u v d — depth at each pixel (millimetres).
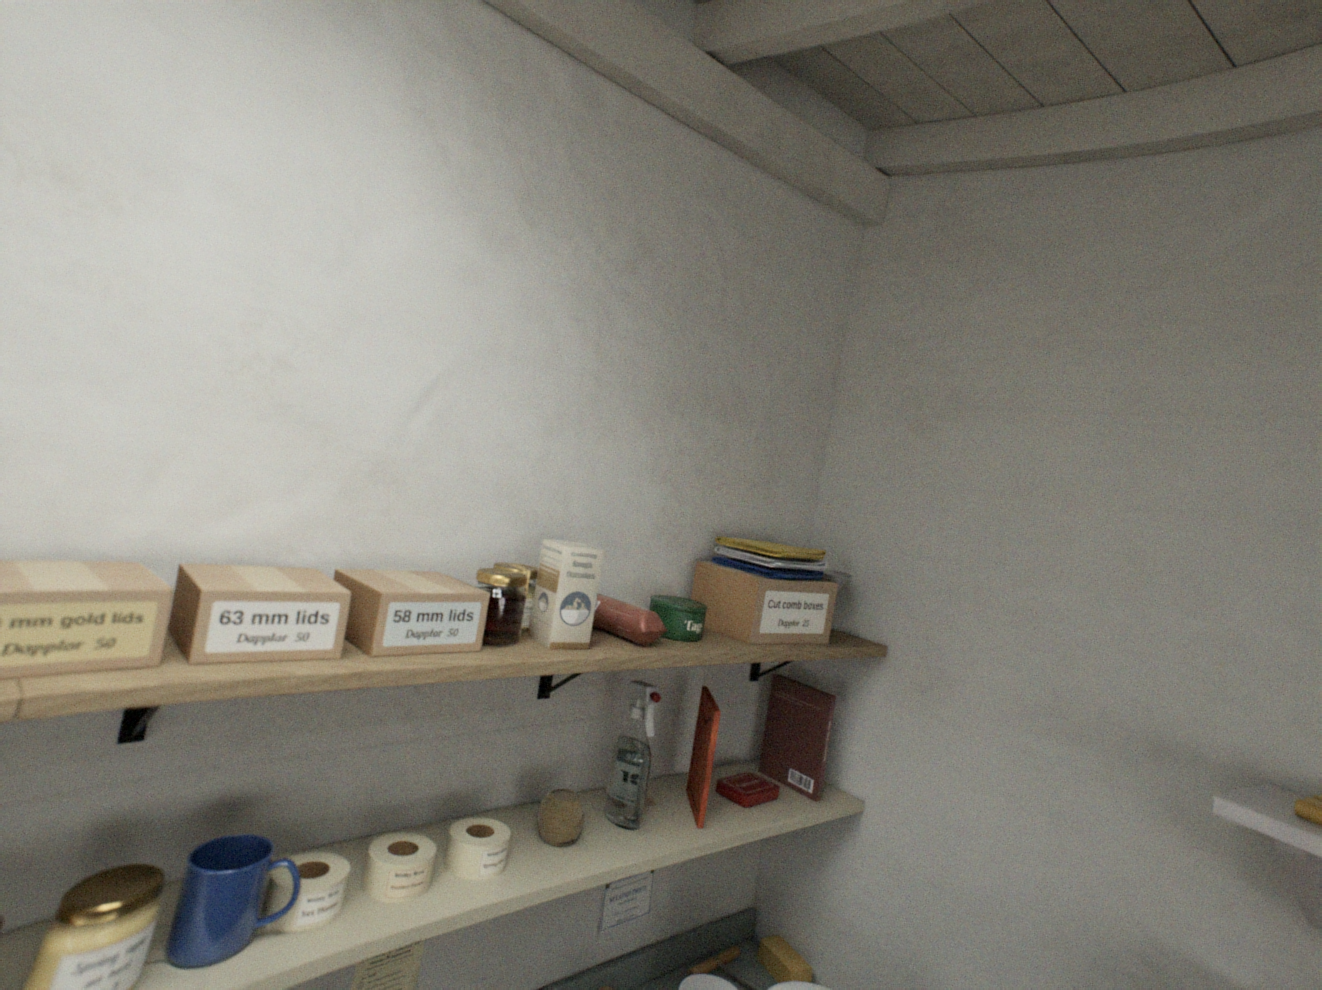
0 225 860
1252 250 1263
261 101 982
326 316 1053
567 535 1350
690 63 1336
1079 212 1440
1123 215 1389
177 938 886
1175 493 1286
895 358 1678
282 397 1031
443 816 1265
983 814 1455
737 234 1521
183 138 938
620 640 1252
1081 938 1336
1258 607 1207
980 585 1494
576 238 1288
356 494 1107
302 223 1023
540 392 1278
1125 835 1298
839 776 1680
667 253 1415
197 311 962
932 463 1590
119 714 967
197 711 1017
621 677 1473
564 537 1347
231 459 1003
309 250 1031
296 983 903
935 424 1594
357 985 1208
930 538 1577
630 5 1247
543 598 1149
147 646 810
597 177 1300
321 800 1134
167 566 975
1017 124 1485
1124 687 1311
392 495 1141
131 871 868
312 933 951
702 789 1369
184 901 887
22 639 751
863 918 1615
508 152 1193
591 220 1302
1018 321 1495
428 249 1131
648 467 1450
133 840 998
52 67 876
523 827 1272
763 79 1513
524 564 1301
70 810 956
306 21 1005
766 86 1521
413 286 1123
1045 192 1488
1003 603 1460
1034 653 1413
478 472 1224
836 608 1722
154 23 918
